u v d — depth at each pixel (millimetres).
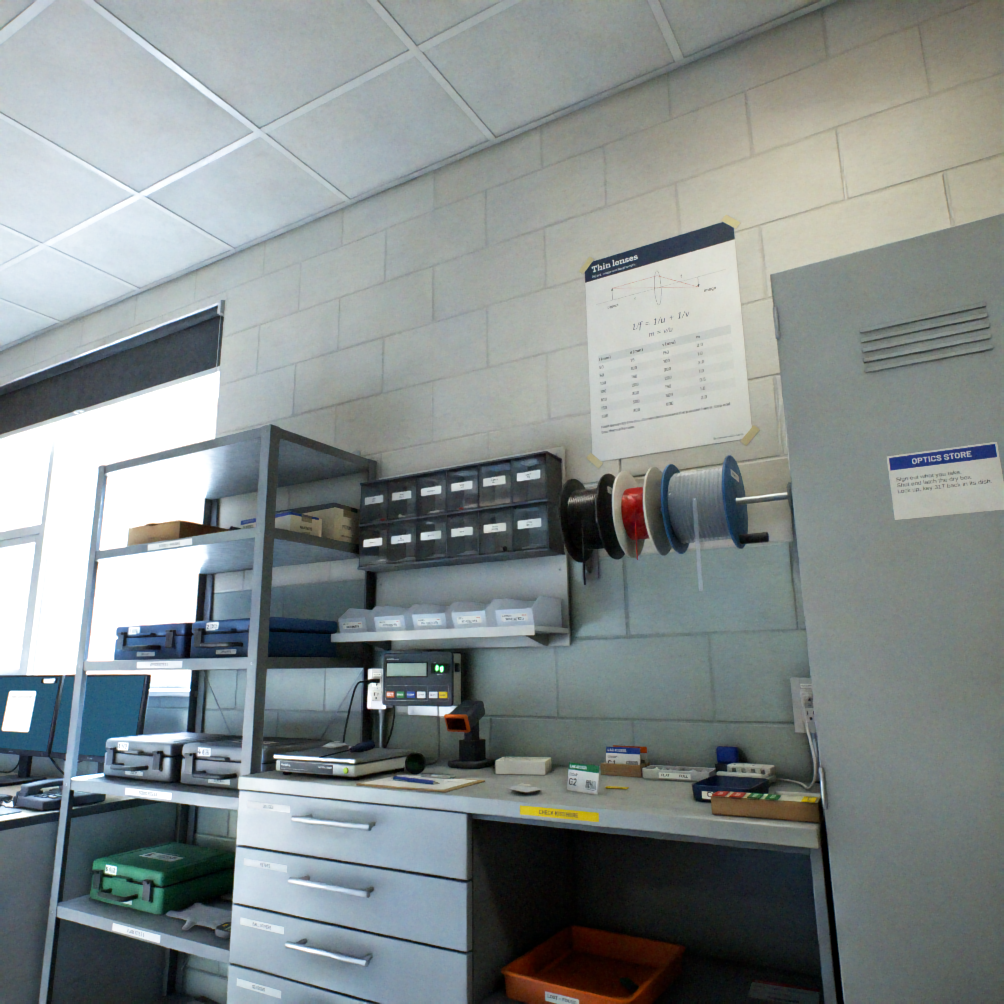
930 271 1219
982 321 1167
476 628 1855
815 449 1259
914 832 1090
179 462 2271
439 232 2450
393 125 2314
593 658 1902
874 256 1268
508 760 1755
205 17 1924
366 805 1577
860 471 1217
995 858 1036
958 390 1166
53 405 3564
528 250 2249
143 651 2246
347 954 1533
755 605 1723
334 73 2109
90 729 2639
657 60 2077
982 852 1045
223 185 2590
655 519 1696
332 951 1553
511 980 1421
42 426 3571
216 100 2199
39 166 2482
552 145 2276
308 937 1591
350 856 1574
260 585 1922
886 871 1098
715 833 1211
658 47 2033
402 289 2488
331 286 2671
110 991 2302
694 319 1930
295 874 1640
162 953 2462
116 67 2080
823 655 1195
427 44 2011
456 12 1918
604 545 1719
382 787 1575
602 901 1764
